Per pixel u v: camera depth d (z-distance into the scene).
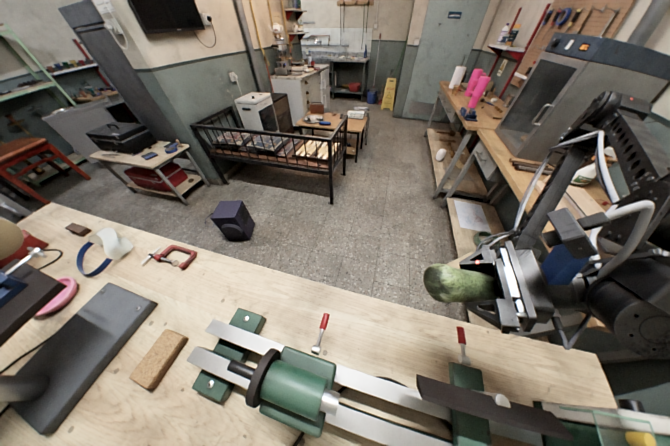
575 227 0.137
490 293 0.252
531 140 0.968
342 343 0.444
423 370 0.406
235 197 2.102
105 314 0.458
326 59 4.132
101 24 1.189
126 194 2.171
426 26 2.706
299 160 1.790
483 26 2.514
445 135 2.873
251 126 2.293
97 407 0.356
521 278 0.204
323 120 2.441
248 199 2.076
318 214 1.908
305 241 1.677
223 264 0.592
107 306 0.472
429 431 0.339
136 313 0.461
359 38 4.111
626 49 0.604
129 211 1.966
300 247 1.633
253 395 0.218
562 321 0.579
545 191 0.398
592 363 0.395
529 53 1.591
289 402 0.221
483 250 0.269
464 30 2.611
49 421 0.316
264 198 2.085
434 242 1.659
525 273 0.207
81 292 0.525
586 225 0.141
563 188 0.380
